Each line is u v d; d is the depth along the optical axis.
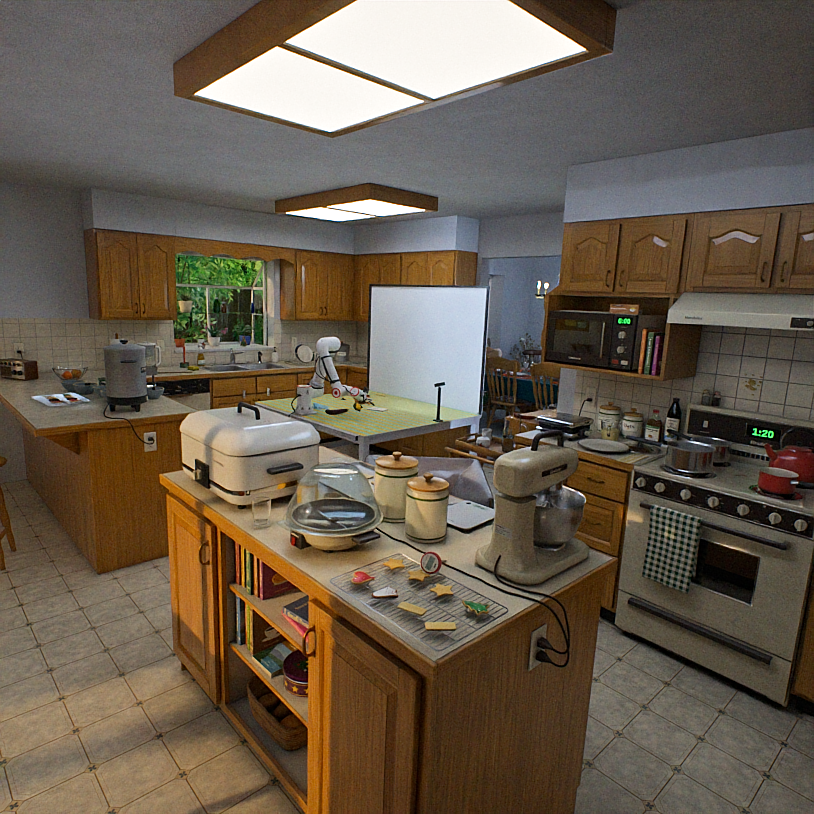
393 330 5.482
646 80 1.944
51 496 4.101
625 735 2.225
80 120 2.689
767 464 2.808
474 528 1.893
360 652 1.378
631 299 3.304
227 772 1.980
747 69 1.823
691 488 2.528
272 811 1.838
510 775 1.531
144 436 3.337
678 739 2.216
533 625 1.480
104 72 2.071
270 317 6.258
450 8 1.331
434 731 1.258
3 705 2.251
